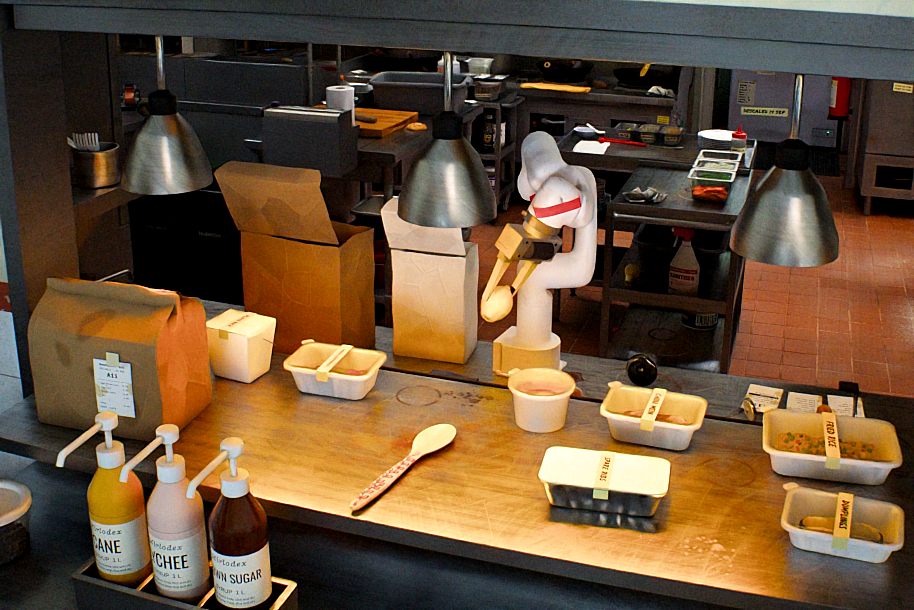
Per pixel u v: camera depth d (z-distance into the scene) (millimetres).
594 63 7448
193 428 1764
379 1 1491
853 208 7042
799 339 4824
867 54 1339
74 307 1729
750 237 1438
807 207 1414
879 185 7024
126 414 1698
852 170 7529
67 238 1934
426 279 2371
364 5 1500
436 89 5104
